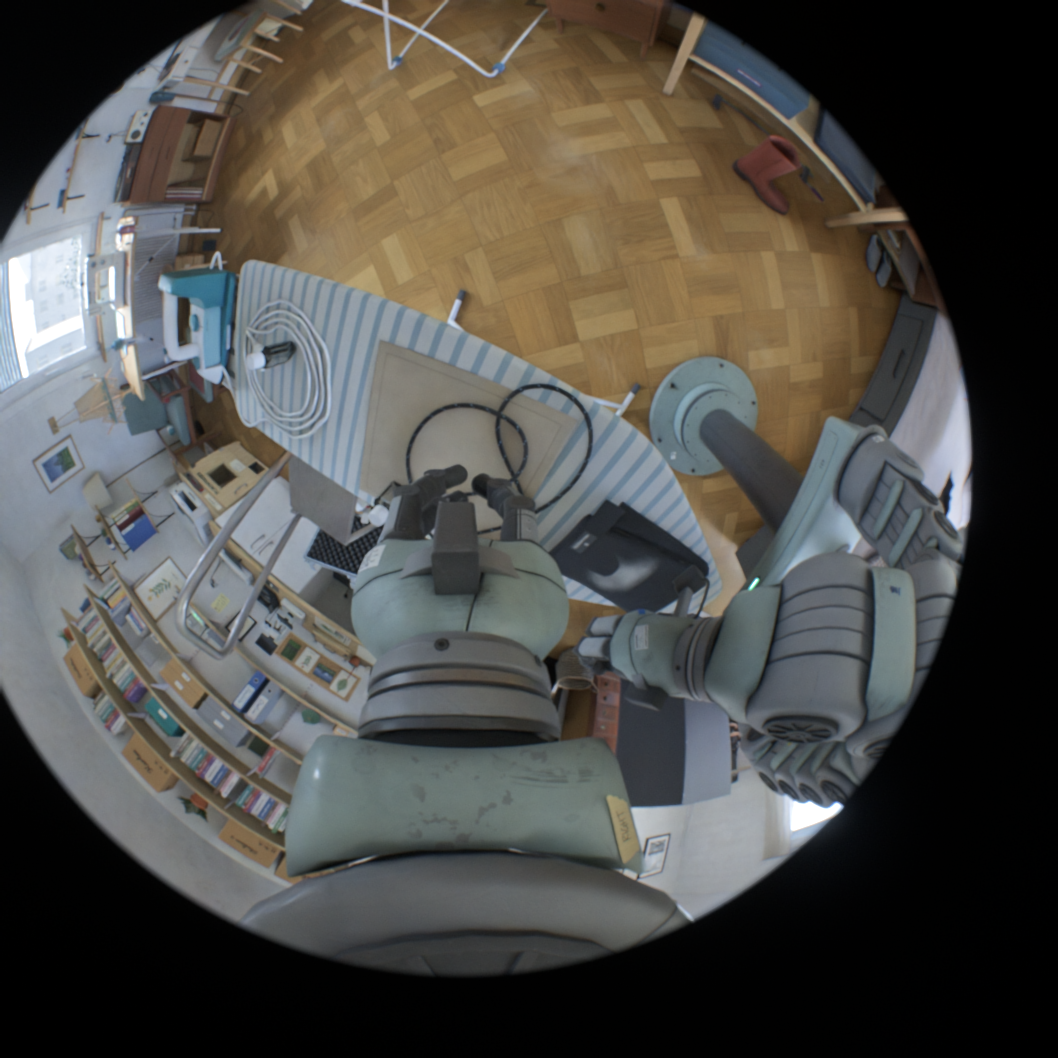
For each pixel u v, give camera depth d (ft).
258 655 4.941
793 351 2.116
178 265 4.100
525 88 1.589
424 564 0.319
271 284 1.181
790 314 1.912
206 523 5.491
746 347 2.481
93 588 3.107
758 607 0.296
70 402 2.893
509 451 1.240
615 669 0.719
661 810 3.535
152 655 3.146
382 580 0.334
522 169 2.397
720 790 1.376
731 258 2.016
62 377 2.390
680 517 1.102
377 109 2.129
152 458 6.749
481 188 2.688
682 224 2.092
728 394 2.557
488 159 2.420
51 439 2.461
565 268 2.968
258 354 1.152
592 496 1.214
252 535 5.460
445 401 1.221
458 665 0.204
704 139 1.188
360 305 1.116
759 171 0.917
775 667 0.189
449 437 1.304
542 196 2.543
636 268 2.647
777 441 2.777
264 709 3.627
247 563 5.094
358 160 2.732
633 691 0.485
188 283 0.976
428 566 0.315
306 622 5.545
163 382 5.383
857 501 0.540
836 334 1.544
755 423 2.748
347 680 5.469
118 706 1.622
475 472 1.352
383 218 3.227
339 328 1.204
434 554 0.266
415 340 1.128
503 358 1.057
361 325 1.164
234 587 5.815
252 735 3.466
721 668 0.278
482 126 2.128
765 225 1.487
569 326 3.333
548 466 1.210
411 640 0.245
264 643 4.368
